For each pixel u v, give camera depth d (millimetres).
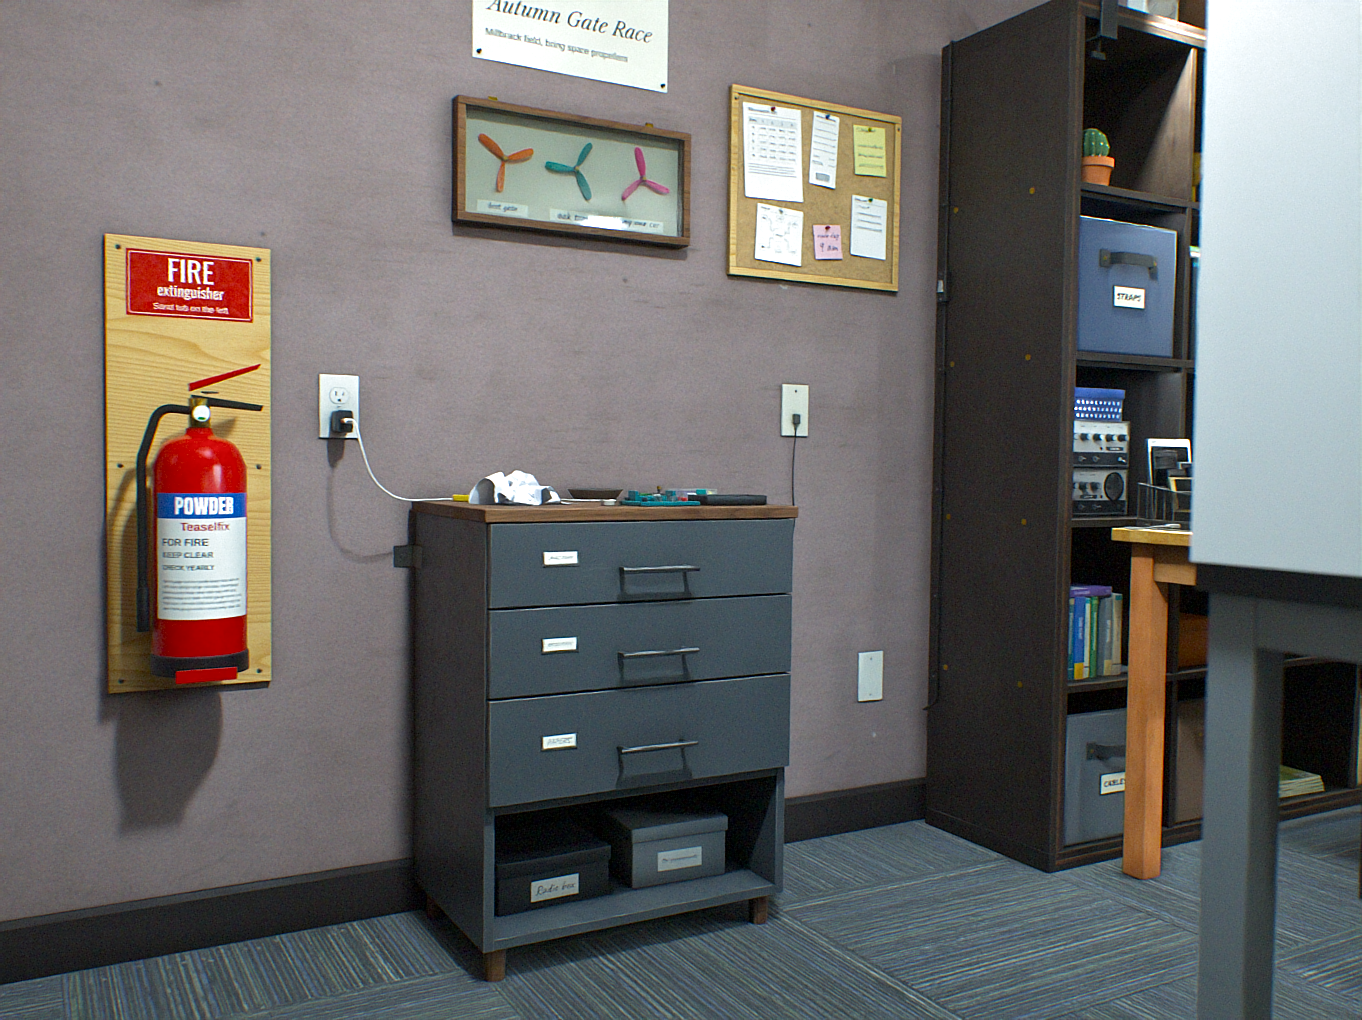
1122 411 2781
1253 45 1047
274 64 2071
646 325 2453
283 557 2114
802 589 2676
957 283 2717
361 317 2164
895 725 2826
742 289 2564
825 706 2722
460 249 2250
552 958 2041
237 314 2047
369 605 2193
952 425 2736
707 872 2229
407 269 2202
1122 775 2605
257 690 2102
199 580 1876
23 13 1882
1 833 1915
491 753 1885
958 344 2716
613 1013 1841
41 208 1906
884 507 2782
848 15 2672
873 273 2725
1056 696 2482
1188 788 2721
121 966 1988
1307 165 1006
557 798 1946
